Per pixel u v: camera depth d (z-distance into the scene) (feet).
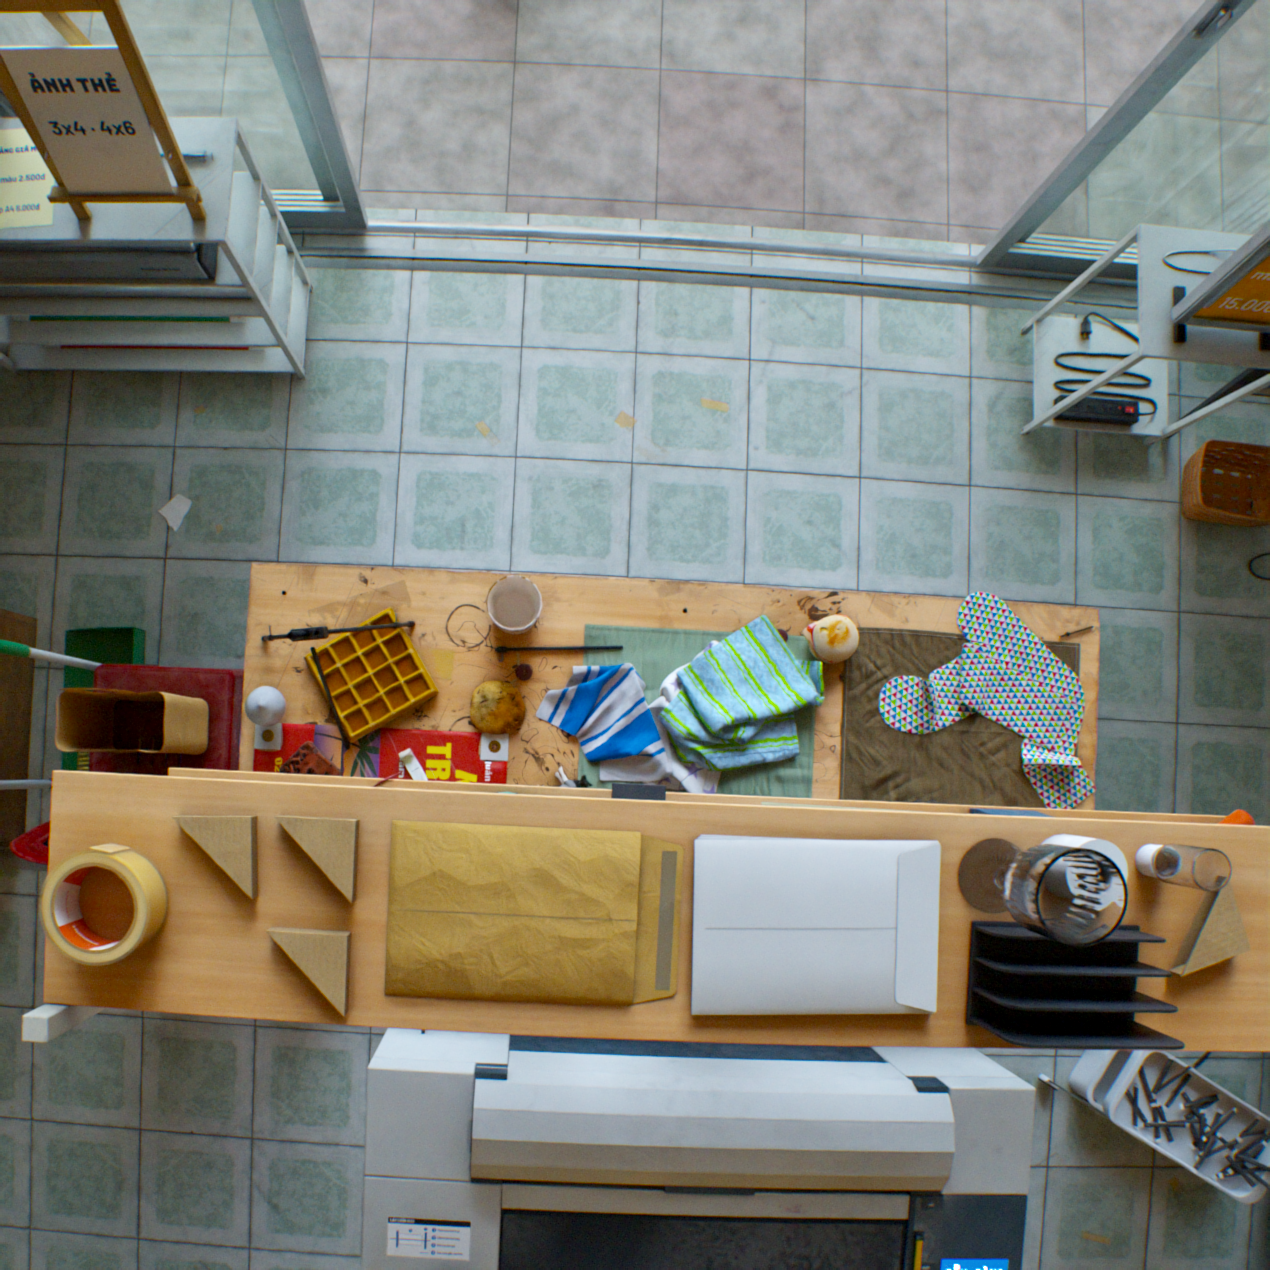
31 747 7.903
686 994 2.864
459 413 7.965
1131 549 7.940
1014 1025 2.754
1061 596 7.931
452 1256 4.659
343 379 7.972
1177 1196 7.815
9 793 7.602
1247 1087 7.836
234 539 7.942
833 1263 4.724
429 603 5.128
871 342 7.980
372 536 7.942
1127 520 7.946
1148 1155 7.823
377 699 5.062
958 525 7.944
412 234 8.001
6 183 5.715
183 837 2.874
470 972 2.840
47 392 7.971
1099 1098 7.806
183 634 7.924
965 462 7.957
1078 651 5.119
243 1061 7.844
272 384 7.971
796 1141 4.552
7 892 7.875
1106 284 7.996
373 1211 4.666
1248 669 7.917
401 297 7.988
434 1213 4.666
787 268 7.994
